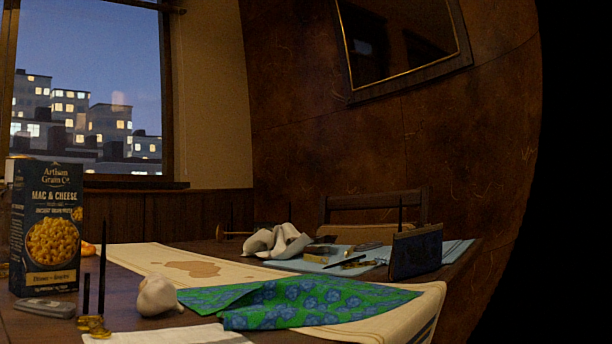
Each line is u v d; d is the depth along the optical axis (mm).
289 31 1695
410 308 260
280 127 1700
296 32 1647
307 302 386
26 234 540
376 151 1147
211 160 1806
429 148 909
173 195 1694
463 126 770
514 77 533
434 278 323
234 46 2021
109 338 363
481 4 689
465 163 738
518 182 439
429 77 924
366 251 632
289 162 1609
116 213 1607
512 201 451
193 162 1778
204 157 1800
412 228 404
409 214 940
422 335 245
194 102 1861
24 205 550
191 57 1923
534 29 373
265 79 1844
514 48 530
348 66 1303
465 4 766
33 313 444
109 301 512
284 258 699
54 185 582
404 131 1031
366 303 331
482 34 695
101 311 451
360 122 1244
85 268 750
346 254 613
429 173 891
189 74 1894
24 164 570
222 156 1828
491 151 624
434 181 862
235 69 1982
